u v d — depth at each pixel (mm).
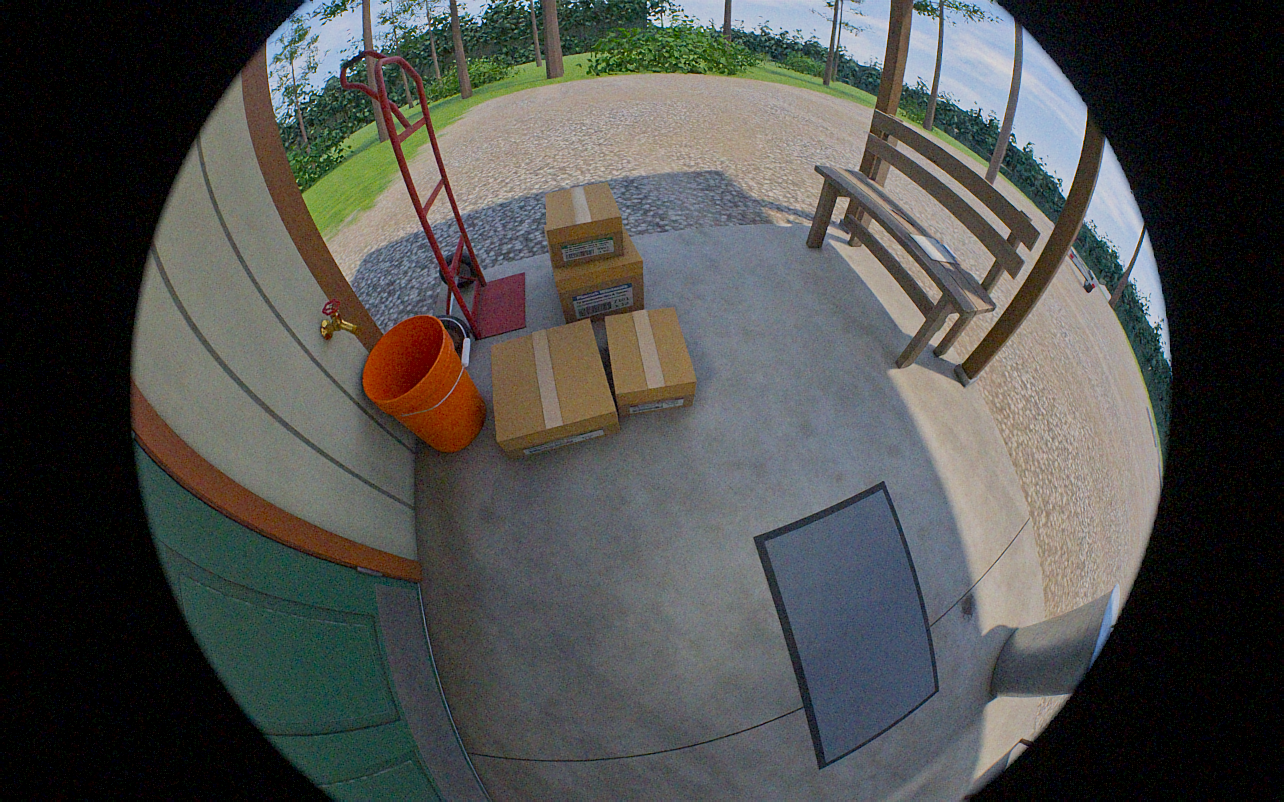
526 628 757
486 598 795
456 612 759
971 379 1114
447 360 829
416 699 468
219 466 200
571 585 834
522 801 376
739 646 732
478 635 729
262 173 244
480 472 1005
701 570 857
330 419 605
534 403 982
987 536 785
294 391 475
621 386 1004
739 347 1254
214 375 212
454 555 856
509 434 929
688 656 724
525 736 553
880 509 907
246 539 223
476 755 474
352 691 288
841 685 614
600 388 1007
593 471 1015
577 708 628
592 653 728
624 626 774
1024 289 695
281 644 183
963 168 716
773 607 787
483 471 1007
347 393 699
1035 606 513
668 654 729
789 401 1132
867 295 1436
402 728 339
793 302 1386
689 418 1105
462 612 762
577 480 999
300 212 445
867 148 1191
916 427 1061
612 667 707
